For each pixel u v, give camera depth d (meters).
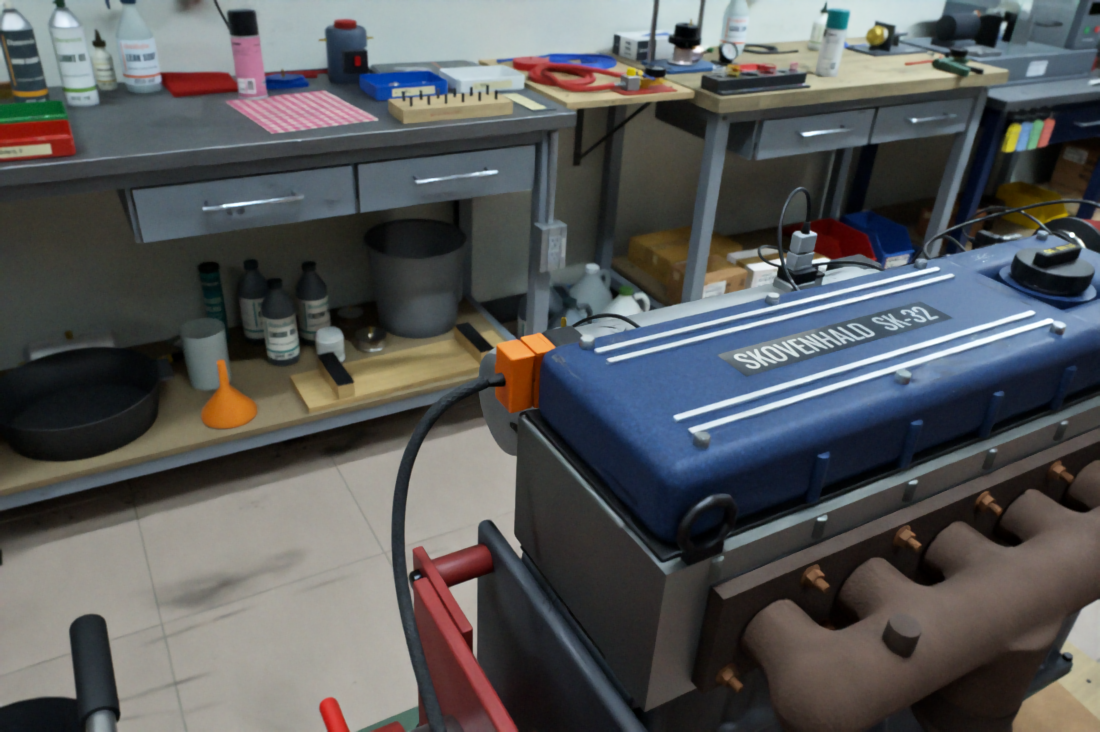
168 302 2.423
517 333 2.780
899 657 0.538
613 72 2.380
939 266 0.795
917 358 0.641
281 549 2.021
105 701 0.692
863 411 0.580
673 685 0.593
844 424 0.571
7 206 2.114
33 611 1.825
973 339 0.672
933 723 0.650
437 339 2.508
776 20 2.993
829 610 0.626
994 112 2.936
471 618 1.870
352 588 1.927
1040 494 0.690
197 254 2.399
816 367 0.622
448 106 1.940
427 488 2.239
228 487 2.202
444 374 2.311
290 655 1.761
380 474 2.278
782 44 2.986
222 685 1.691
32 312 2.260
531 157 2.104
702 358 0.625
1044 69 3.133
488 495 2.227
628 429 0.550
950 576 0.631
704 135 2.634
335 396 2.193
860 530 0.607
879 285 0.749
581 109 2.775
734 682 0.581
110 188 1.677
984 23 3.144
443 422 2.498
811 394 0.584
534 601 0.687
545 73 2.307
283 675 1.718
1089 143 3.949
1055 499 0.736
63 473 1.908
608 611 0.606
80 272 2.271
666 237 3.032
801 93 2.392
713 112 2.341
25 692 1.655
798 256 0.913
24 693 1.653
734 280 2.752
